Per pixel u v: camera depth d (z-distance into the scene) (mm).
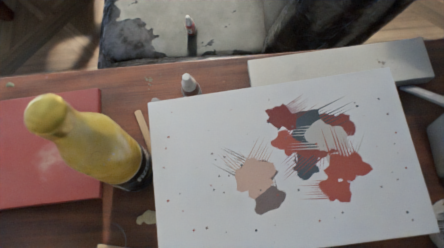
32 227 486
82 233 479
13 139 497
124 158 366
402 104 495
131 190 466
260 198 389
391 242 445
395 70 489
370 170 388
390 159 390
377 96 412
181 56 925
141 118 519
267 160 401
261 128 412
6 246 482
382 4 566
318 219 378
